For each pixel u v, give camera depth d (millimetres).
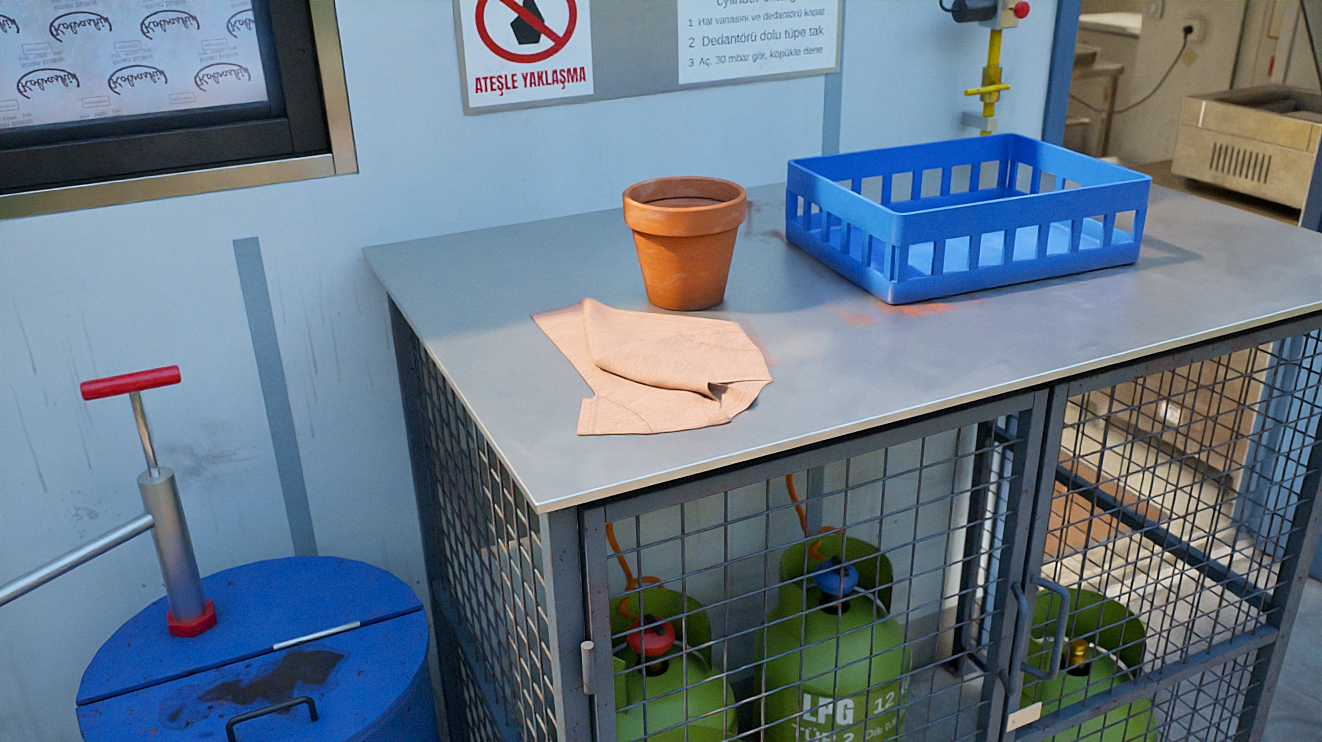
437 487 1679
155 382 1406
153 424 1607
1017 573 1352
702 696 1873
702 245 1311
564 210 1758
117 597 1685
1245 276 1428
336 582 1654
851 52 1874
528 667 1310
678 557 2142
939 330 1289
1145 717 1840
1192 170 3202
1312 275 1425
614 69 1700
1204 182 3239
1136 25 6353
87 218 1465
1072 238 1420
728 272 1376
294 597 1623
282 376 1662
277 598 1621
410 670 1468
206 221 1531
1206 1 4449
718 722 1869
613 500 1049
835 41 1848
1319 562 2848
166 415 1611
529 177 1711
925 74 1957
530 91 1656
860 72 1897
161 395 1596
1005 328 1290
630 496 1055
